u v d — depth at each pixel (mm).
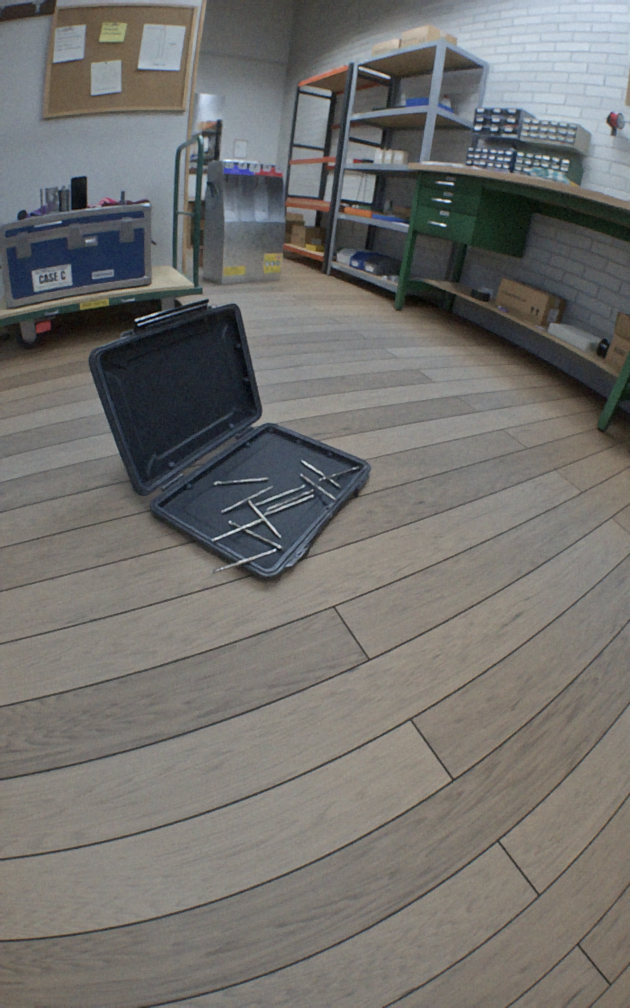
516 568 793
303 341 1667
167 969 232
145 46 1100
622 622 689
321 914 316
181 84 1329
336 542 805
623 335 1345
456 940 280
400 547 811
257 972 247
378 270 2579
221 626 633
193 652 590
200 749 475
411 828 410
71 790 391
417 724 532
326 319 1967
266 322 1834
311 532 783
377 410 1249
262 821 408
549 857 357
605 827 377
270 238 2415
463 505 935
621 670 600
